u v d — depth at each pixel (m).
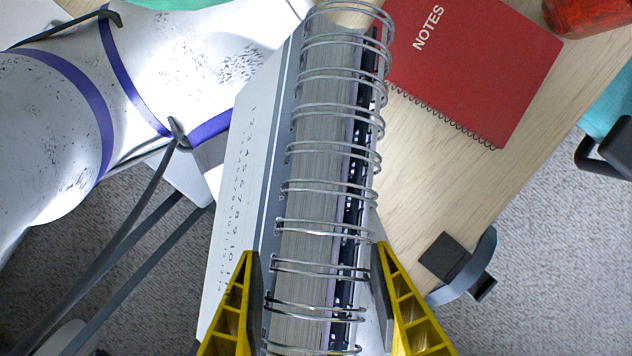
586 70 0.548
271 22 0.320
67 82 0.273
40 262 1.347
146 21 0.319
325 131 0.175
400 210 0.571
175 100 0.339
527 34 0.531
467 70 0.537
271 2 0.316
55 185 0.258
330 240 0.169
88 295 1.359
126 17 0.323
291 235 0.161
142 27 0.319
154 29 0.318
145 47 0.319
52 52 0.296
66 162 0.266
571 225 1.328
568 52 0.545
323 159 0.173
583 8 0.454
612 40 0.543
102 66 0.321
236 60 0.320
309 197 0.168
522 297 1.356
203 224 1.329
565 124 0.557
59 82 0.266
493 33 0.532
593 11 0.444
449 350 0.113
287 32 0.325
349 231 0.168
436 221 0.572
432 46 0.534
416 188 0.567
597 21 0.454
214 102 0.325
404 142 0.560
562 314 1.363
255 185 0.199
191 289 1.355
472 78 0.538
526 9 0.539
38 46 0.301
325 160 0.174
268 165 0.188
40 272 1.351
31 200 0.227
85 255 1.343
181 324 1.369
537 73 0.537
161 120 0.349
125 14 0.324
